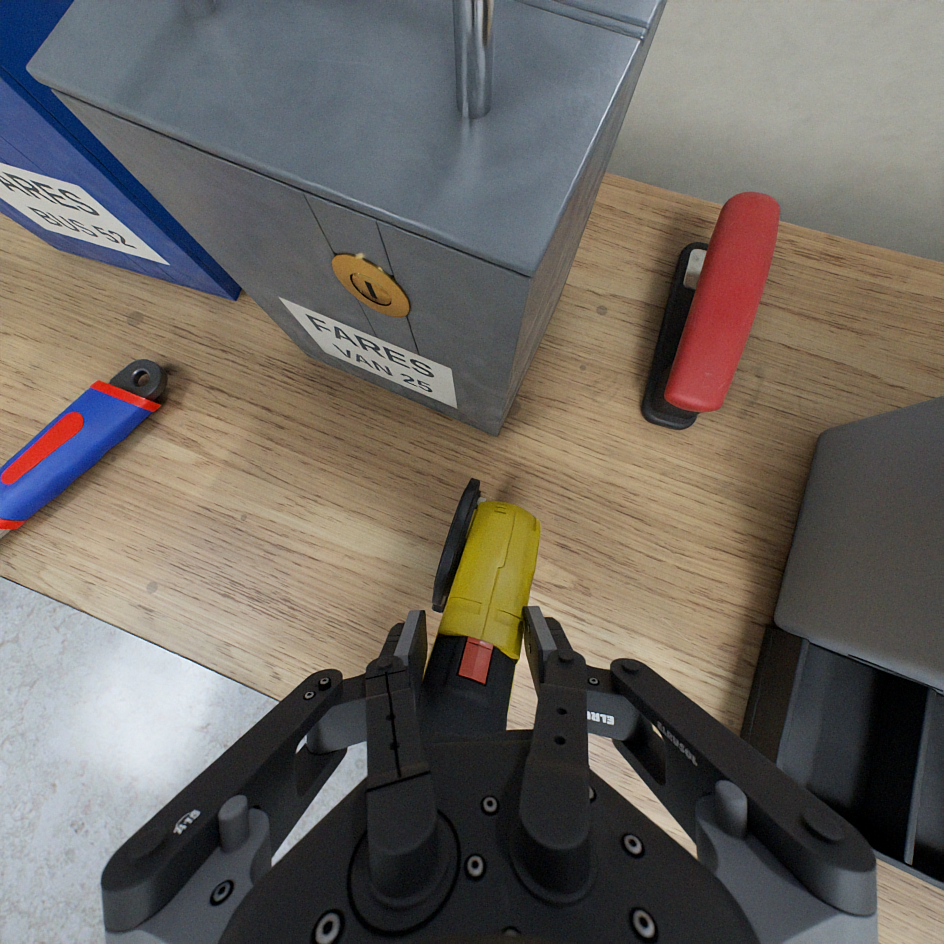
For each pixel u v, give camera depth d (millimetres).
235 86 108
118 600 256
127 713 243
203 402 280
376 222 106
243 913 60
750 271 221
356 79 107
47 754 240
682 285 275
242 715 240
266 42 110
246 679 245
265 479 268
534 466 263
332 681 114
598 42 106
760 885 66
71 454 254
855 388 266
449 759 85
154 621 253
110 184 197
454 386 205
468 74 94
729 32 232
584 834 60
